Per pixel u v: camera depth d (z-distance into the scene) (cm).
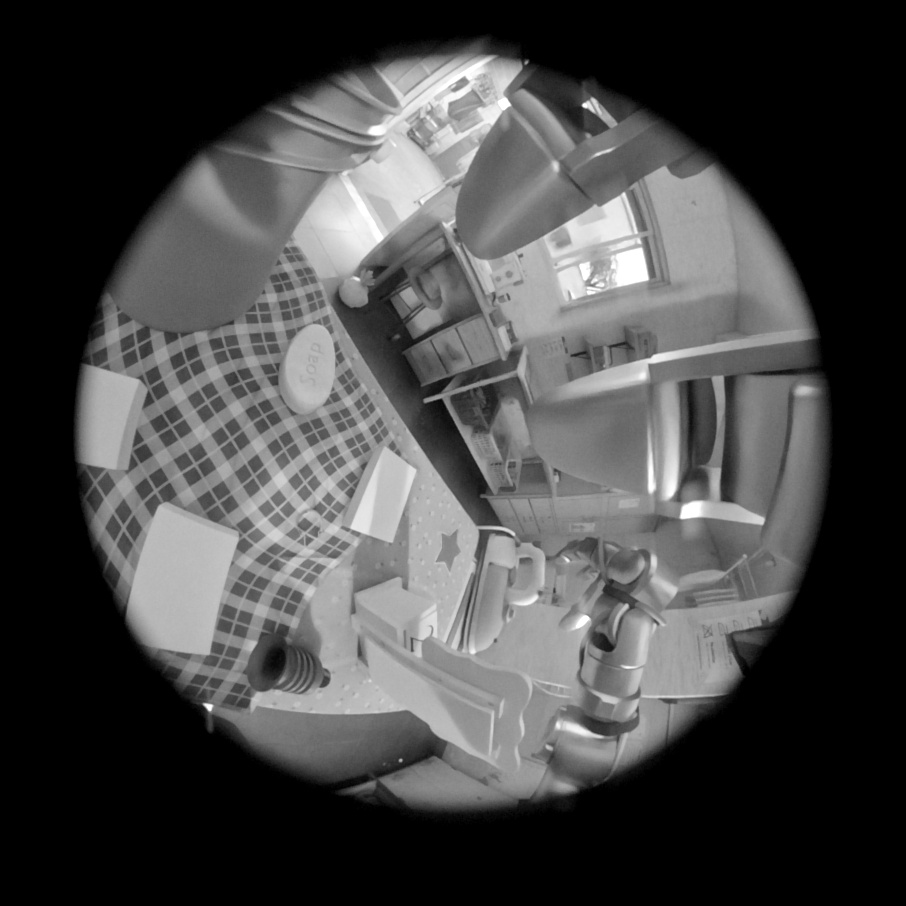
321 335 17.3
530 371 145.7
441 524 33.3
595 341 136.0
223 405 11.5
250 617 9.4
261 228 5.9
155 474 6.6
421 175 245.6
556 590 166.9
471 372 196.8
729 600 50.7
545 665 31.0
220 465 10.9
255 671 6.9
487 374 183.5
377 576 21.3
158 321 5.8
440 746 82.0
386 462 23.2
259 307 13.9
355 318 119.0
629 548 17.3
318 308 19.6
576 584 179.5
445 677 9.9
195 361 9.4
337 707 10.9
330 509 18.6
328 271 101.2
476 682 9.1
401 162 191.3
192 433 9.3
